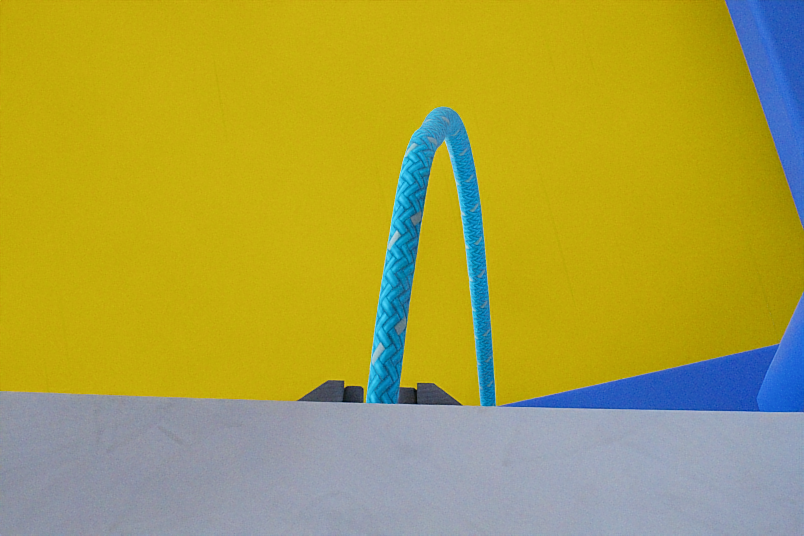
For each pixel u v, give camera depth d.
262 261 0.397
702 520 0.099
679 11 0.416
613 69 0.410
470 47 0.417
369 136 0.408
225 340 0.389
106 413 0.113
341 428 0.112
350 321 0.388
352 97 0.414
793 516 0.100
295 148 0.409
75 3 0.434
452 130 0.201
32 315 0.396
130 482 0.102
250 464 0.106
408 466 0.106
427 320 0.386
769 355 0.366
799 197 0.381
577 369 0.378
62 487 0.101
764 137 0.398
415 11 0.423
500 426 0.113
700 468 0.107
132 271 0.399
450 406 0.116
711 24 0.413
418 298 0.389
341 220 0.399
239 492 0.102
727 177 0.395
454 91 0.412
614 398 0.365
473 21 0.420
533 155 0.402
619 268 0.387
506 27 0.418
